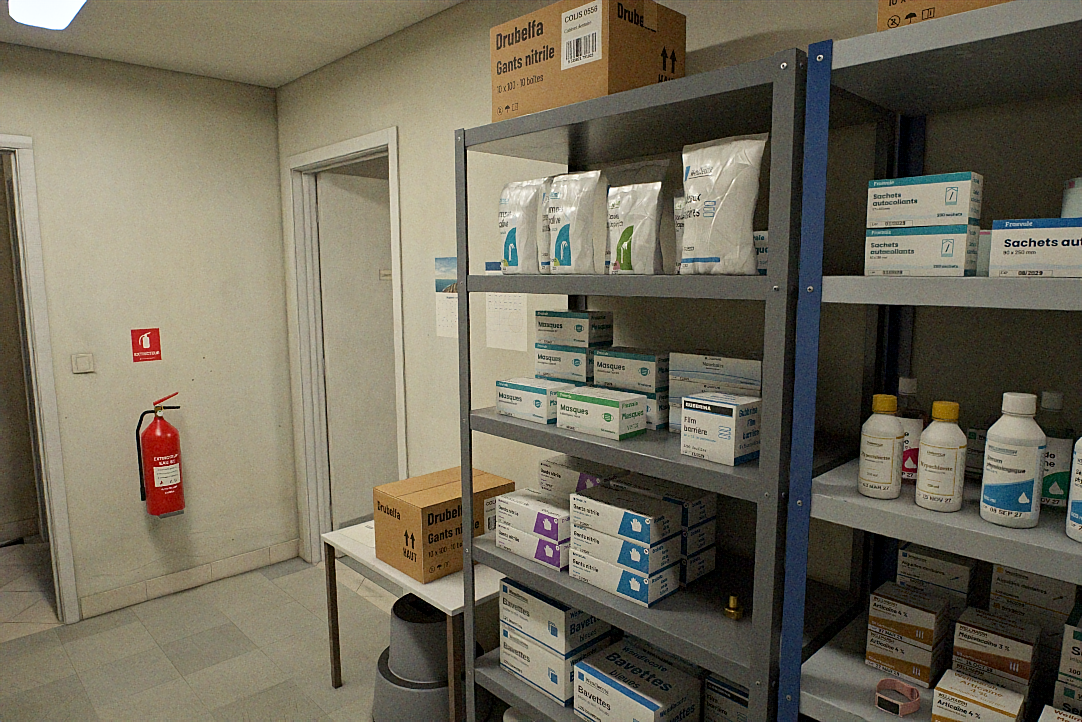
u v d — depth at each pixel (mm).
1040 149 1239
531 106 1597
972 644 1134
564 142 1662
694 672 1672
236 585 3421
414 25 2569
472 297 2474
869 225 1082
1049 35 889
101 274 3006
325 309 3561
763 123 1448
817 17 1505
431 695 2232
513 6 2183
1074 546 913
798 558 1173
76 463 3006
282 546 3702
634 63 1484
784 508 1213
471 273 2465
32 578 3484
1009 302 918
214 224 3317
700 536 1616
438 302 2621
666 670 1660
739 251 1273
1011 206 1281
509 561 1746
